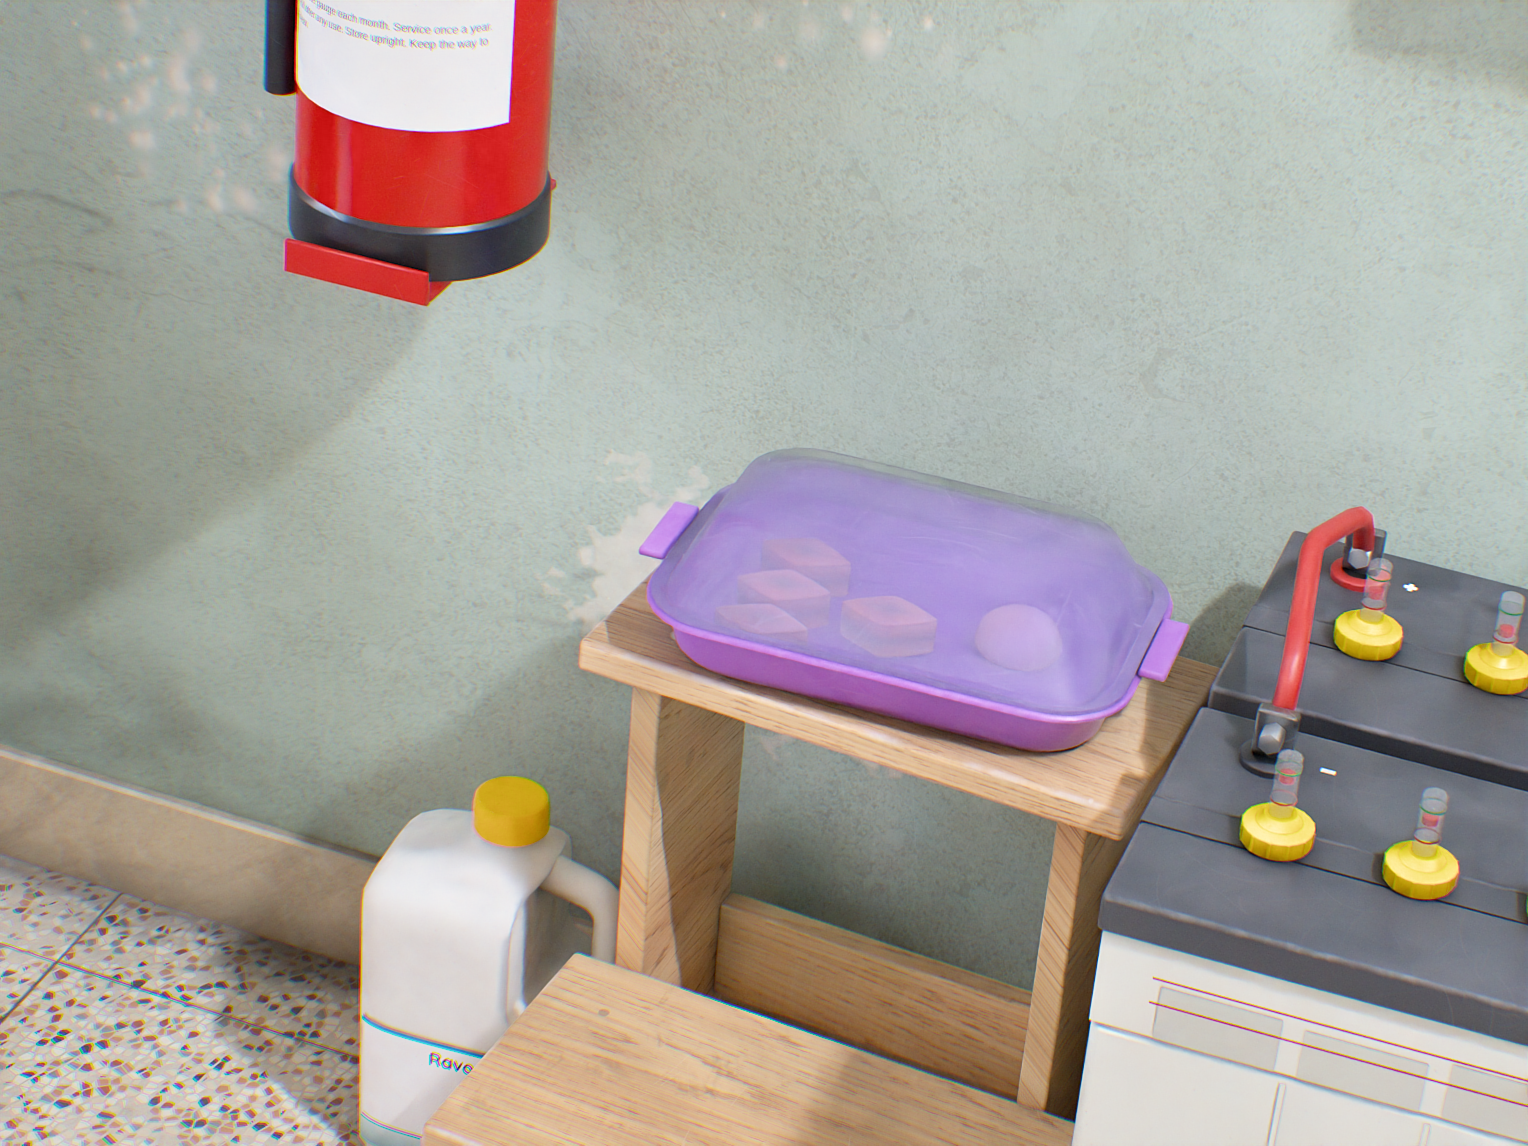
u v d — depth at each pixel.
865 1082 2.072
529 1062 2.053
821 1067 2.079
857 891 2.328
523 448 2.252
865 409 2.162
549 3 1.994
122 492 2.369
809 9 2.053
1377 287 2.022
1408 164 1.982
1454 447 2.052
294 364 2.278
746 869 2.348
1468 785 1.863
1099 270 2.071
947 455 2.159
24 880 2.519
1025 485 2.151
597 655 2.021
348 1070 2.382
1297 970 1.730
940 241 2.095
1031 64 2.026
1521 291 1.996
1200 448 2.103
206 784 2.462
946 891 2.305
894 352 2.138
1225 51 1.986
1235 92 1.995
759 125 2.097
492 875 2.200
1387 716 1.913
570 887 2.217
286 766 2.432
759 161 2.108
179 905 2.507
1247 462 2.098
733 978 2.265
